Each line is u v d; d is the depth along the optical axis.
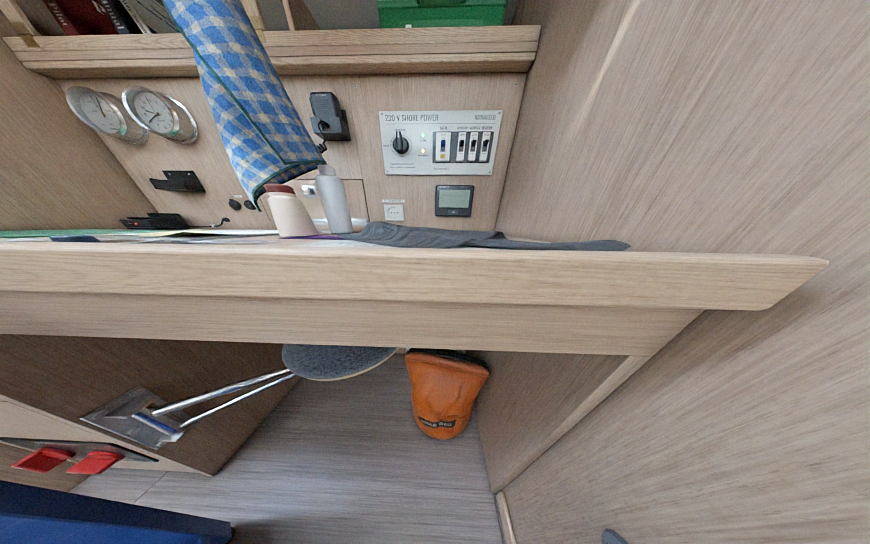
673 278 0.071
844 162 0.074
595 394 0.167
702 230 0.113
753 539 0.092
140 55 0.342
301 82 0.374
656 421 0.133
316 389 0.681
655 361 0.135
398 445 0.512
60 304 0.129
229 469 0.459
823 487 0.076
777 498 0.086
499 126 0.392
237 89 0.201
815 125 0.080
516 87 0.365
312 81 0.372
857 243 0.071
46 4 0.338
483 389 0.518
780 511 0.085
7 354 0.225
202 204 0.517
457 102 0.381
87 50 0.343
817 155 0.080
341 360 0.337
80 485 0.428
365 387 0.691
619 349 0.132
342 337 0.137
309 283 0.079
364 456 0.487
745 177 0.098
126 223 0.457
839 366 0.074
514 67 0.343
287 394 0.659
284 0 0.309
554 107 0.267
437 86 0.369
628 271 0.070
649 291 0.074
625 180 0.161
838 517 0.073
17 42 0.340
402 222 0.522
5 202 0.347
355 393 0.667
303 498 0.412
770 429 0.088
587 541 0.186
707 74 0.114
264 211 0.521
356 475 0.451
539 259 0.069
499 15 0.320
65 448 0.345
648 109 0.145
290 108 0.243
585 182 0.205
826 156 0.078
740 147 0.100
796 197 0.084
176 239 0.225
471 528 0.374
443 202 0.474
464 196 0.465
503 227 0.457
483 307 0.115
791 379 0.083
